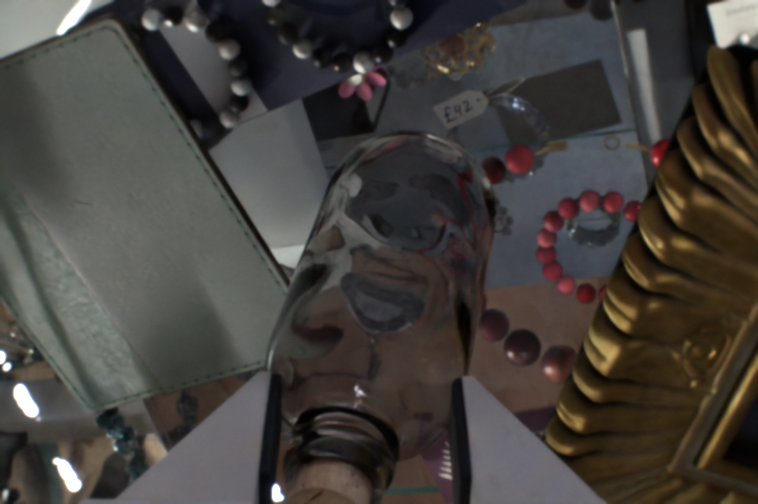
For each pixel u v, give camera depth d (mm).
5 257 361
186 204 339
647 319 314
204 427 253
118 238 349
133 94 323
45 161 339
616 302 315
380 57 579
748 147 288
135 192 340
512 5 565
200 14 587
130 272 355
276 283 349
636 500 351
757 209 295
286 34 581
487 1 566
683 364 324
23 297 368
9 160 341
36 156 339
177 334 365
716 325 316
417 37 581
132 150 333
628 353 320
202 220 341
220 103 617
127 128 329
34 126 333
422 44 582
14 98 330
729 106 279
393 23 570
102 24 314
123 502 229
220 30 588
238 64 594
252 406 260
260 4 585
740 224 298
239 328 360
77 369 380
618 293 315
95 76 322
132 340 369
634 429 337
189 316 360
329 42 590
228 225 341
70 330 372
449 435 273
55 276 362
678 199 294
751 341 318
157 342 368
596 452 345
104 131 331
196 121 619
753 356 320
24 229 354
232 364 368
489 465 245
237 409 259
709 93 286
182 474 240
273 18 577
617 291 315
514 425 257
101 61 319
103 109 327
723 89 279
